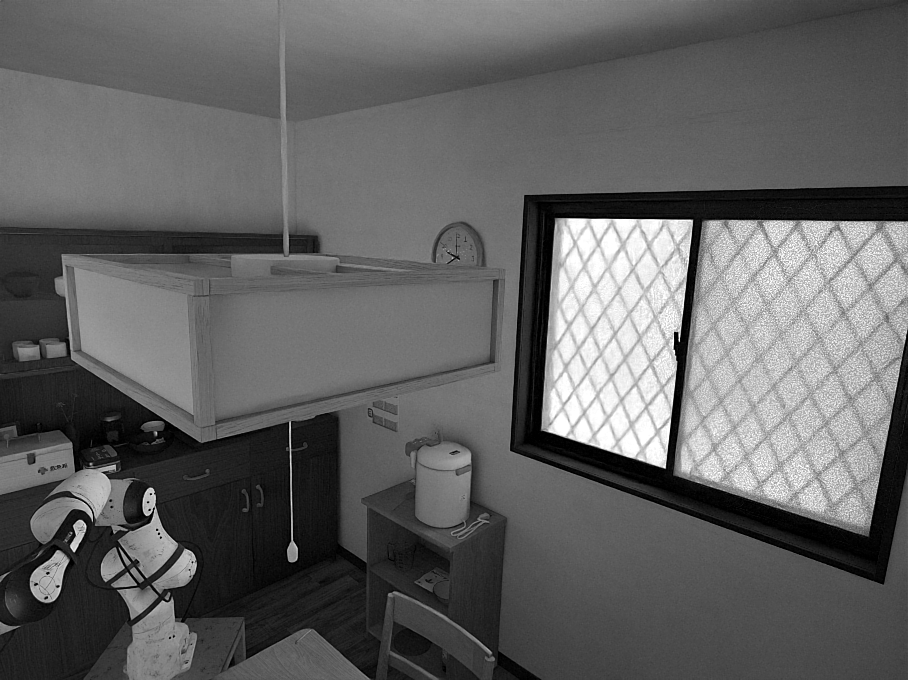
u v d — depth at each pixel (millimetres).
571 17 1477
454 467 2185
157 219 2659
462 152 2290
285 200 746
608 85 1833
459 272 708
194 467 2511
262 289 520
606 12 1436
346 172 2823
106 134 2459
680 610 1868
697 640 1840
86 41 1817
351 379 623
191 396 529
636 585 1970
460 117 2276
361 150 2724
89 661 2374
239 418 526
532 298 2201
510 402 2265
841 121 1424
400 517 2299
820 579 1573
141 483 1396
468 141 2262
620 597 2019
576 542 2123
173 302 533
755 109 1552
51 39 1809
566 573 2171
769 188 1550
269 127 2985
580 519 2099
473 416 2414
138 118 2538
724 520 1734
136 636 1602
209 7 1496
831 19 1414
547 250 2198
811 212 1552
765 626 1689
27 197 2295
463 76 2069
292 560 840
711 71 1617
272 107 2726
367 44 1750
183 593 2565
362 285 602
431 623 1619
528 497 2257
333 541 3155
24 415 2392
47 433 2278
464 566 2185
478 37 1652
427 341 700
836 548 1595
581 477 2075
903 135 1344
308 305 569
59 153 2349
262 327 536
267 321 539
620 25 1521
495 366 790
